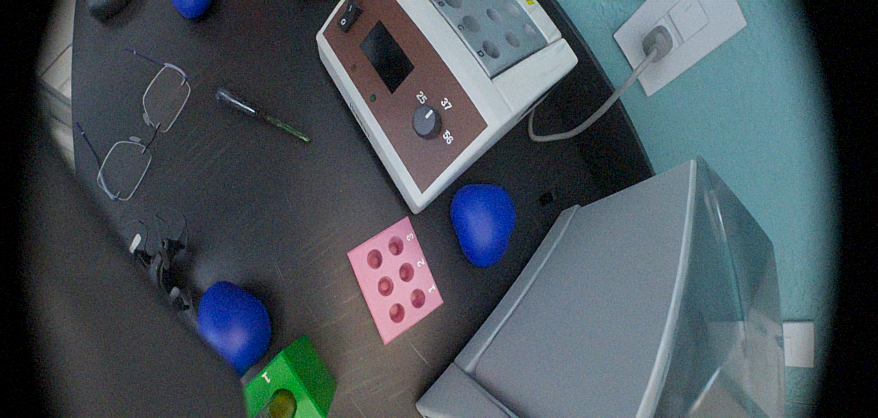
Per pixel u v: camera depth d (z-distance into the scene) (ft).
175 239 0.483
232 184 0.598
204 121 0.593
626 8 0.587
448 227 0.769
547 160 0.954
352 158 0.722
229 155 0.607
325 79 0.742
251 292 0.568
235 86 0.644
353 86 0.632
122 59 0.494
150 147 0.514
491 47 0.612
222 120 0.614
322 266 0.642
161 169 0.521
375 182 0.729
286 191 0.646
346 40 0.614
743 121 0.400
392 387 0.633
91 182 0.408
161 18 0.573
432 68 0.564
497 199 0.663
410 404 0.637
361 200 0.707
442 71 0.558
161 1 0.579
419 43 0.561
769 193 0.380
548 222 0.894
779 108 0.287
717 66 0.415
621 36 0.646
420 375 0.662
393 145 0.626
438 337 0.697
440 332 0.702
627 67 0.695
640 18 0.556
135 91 0.508
